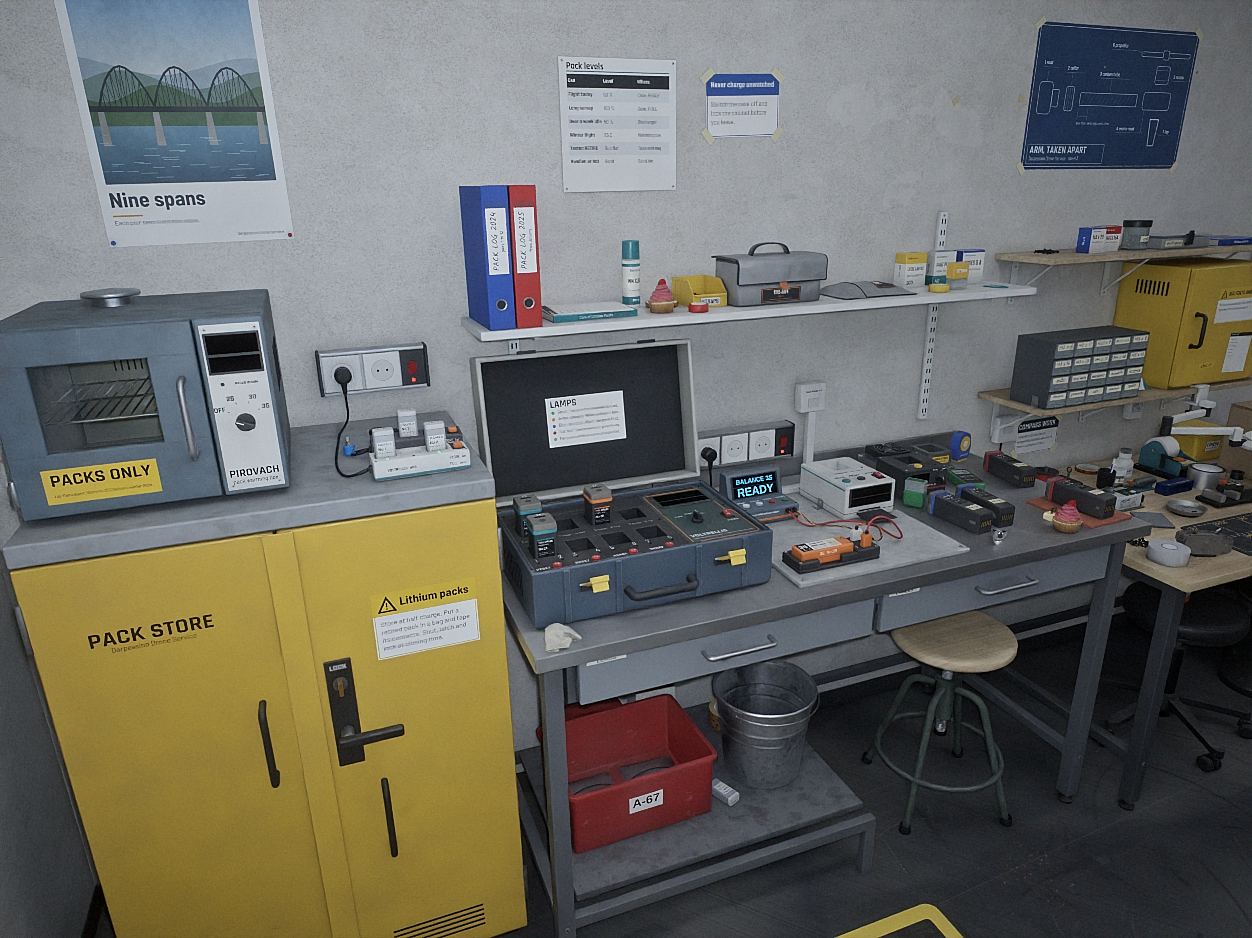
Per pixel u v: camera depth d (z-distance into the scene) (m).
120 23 1.602
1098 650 2.241
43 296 1.691
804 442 2.463
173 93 1.666
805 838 2.069
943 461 2.490
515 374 1.953
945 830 2.324
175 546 1.407
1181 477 2.710
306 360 1.912
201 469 1.446
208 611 1.456
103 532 1.361
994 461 2.445
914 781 2.296
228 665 1.498
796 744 2.177
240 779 1.573
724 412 2.361
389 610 1.579
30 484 1.357
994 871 2.184
